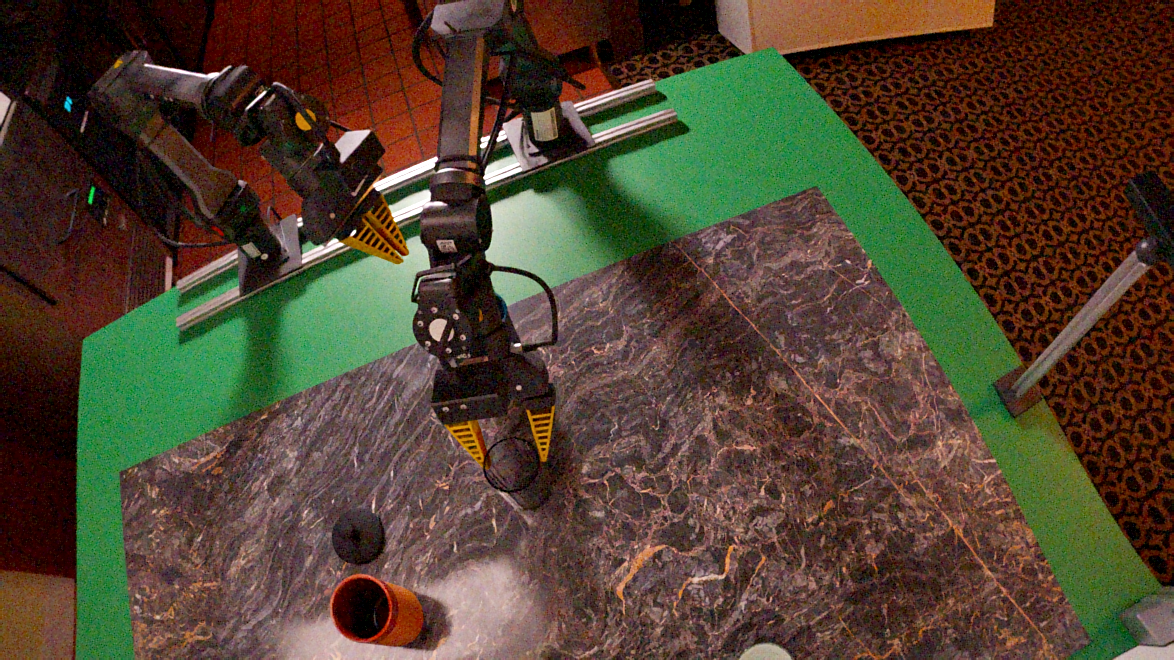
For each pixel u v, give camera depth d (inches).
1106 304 21.53
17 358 54.11
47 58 61.50
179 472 35.19
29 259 50.10
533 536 31.06
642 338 35.37
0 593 56.03
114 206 69.98
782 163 39.97
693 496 30.96
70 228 55.81
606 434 33.08
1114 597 24.61
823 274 35.72
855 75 87.19
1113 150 75.37
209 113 24.68
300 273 41.13
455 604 29.86
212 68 115.09
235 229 36.46
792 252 36.66
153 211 80.53
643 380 34.21
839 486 30.07
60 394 61.12
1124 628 23.91
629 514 30.98
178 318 40.11
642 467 32.01
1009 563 26.52
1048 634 24.43
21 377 56.37
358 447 34.52
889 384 32.10
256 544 32.43
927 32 85.02
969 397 31.06
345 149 25.39
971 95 83.19
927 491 29.14
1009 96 82.45
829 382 32.68
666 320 35.69
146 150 31.53
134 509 34.31
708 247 37.57
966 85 84.29
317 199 27.22
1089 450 57.03
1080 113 79.44
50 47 62.62
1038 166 75.62
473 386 23.83
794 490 30.34
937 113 82.03
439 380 24.37
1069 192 72.94
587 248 38.74
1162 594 23.58
